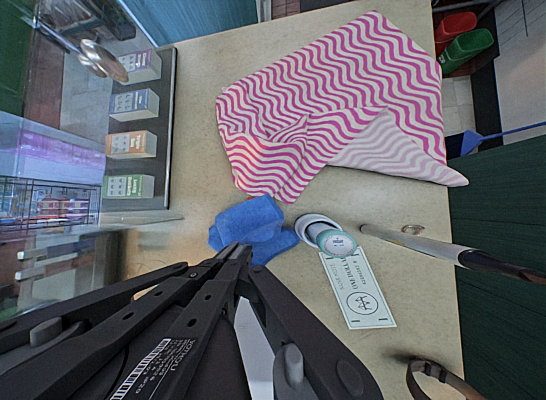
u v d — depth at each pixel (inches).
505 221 24.47
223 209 8.04
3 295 61.65
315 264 6.97
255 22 26.53
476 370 28.18
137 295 8.64
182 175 8.68
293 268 7.14
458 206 30.94
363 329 6.41
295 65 7.81
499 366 25.20
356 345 6.42
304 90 7.62
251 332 4.63
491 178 26.08
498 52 32.21
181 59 9.33
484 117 34.44
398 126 6.70
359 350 6.38
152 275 2.48
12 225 30.43
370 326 6.33
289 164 6.52
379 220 6.61
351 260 6.65
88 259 7.88
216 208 8.12
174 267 2.72
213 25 26.99
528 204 22.19
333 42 7.53
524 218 22.56
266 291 1.98
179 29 27.62
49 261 58.77
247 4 24.15
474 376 28.47
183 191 8.59
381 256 6.49
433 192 6.31
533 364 21.80
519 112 29.45
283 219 6.30
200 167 8.50
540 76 27.06
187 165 8.67
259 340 4.33
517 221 23.23
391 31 7.05
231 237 7.08
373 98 6.99
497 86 32.42
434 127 6.38
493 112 32.98
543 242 20.93
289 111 7.68
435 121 6.38
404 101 6.73
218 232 7.41
